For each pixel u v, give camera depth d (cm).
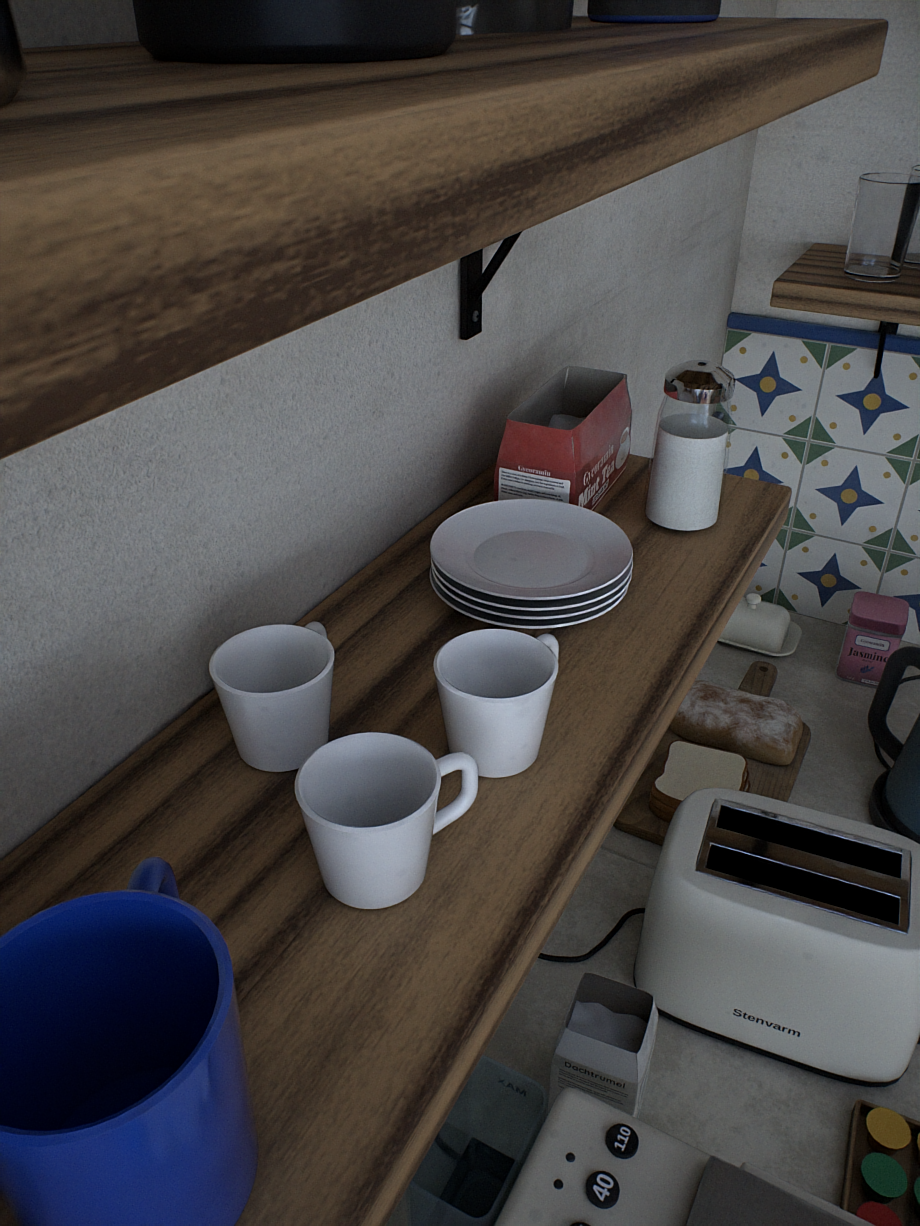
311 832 40.0
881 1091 91.0
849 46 51.0
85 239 12.2
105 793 48.2
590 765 49.8
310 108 17.5
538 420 76.3
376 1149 33.4
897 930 83.3
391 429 66.1
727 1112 89.4
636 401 113.7
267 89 20.7
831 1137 87.4
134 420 45.3
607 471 74.3
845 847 92.9
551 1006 98.7
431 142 18.5
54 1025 31.9
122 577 47.3
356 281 17.6
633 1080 78.9
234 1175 30.1
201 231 13.9
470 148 19.9
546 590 58.3
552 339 86.7
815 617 158.7
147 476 47.0
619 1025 86.1
